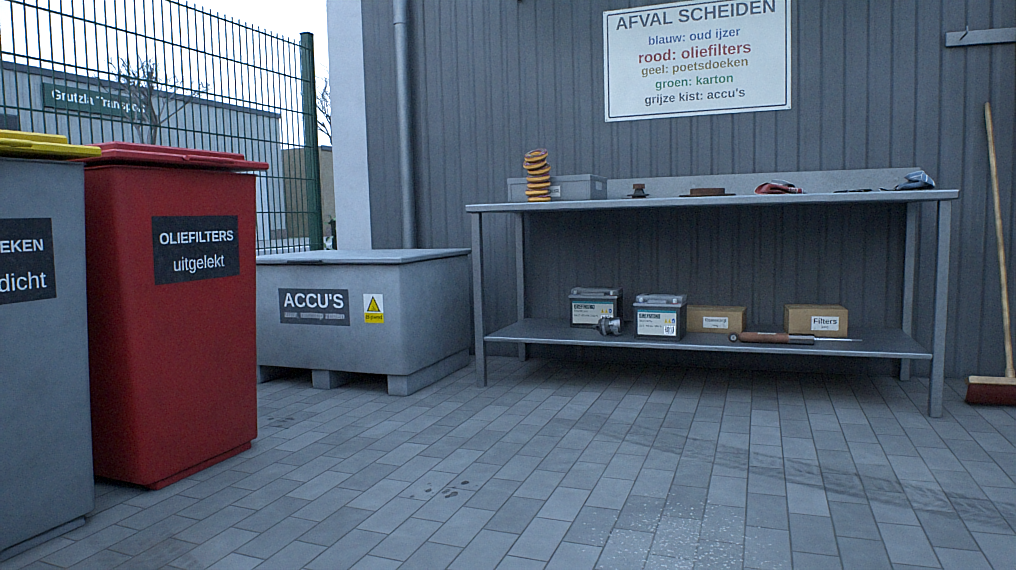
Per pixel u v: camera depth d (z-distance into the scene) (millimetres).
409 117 3716
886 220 2972
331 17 3907
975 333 2889
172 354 1949
